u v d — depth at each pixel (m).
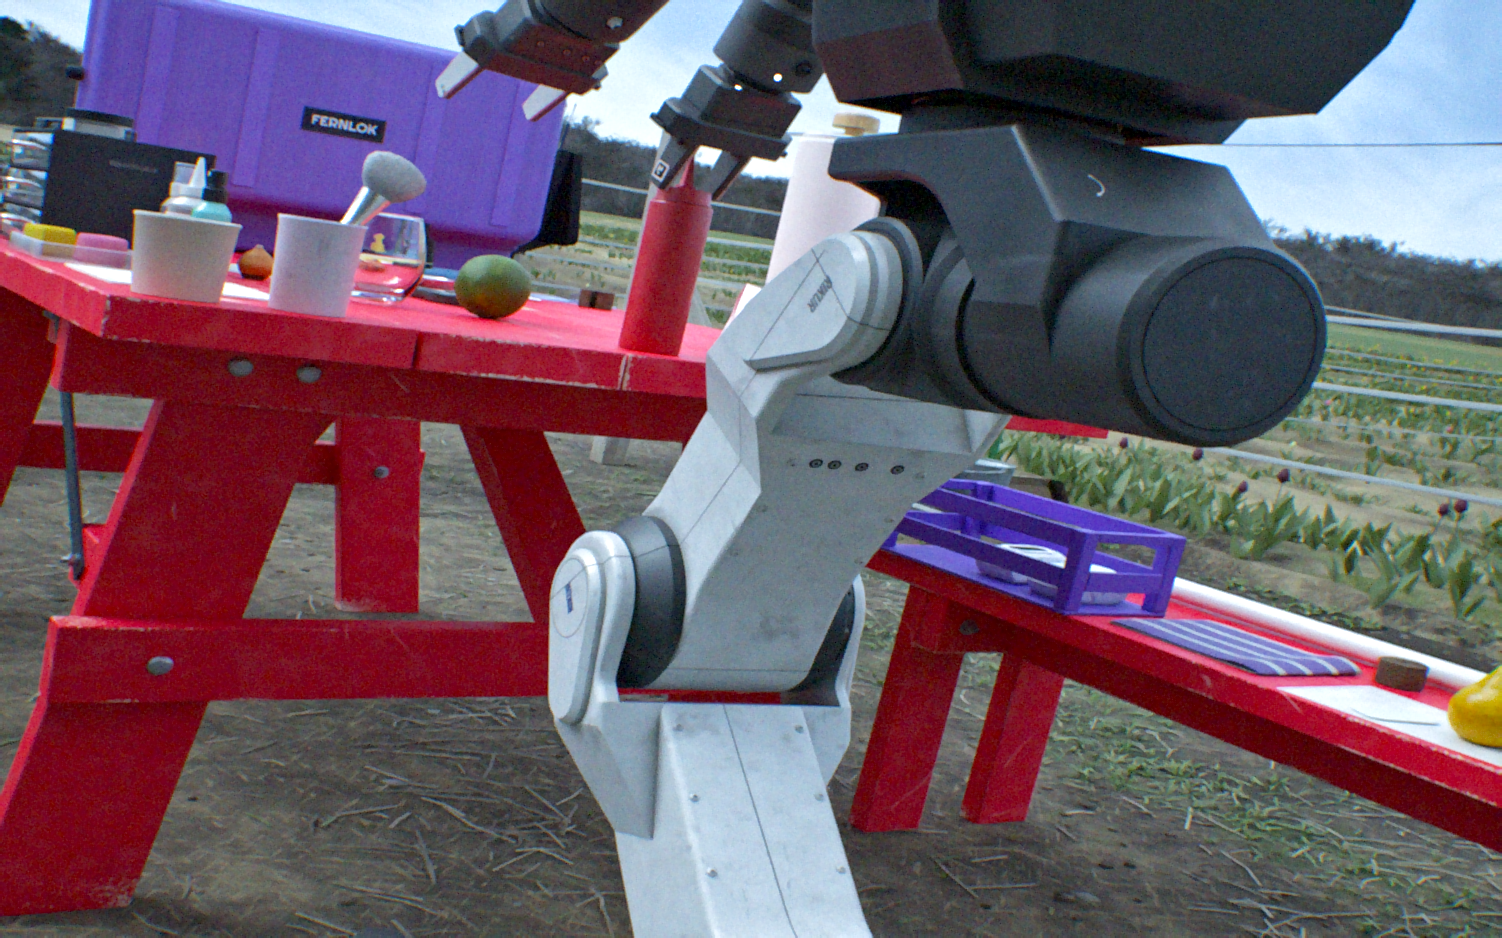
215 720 2.142
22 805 1.468
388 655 1.571
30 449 2.535
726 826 0.992
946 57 0.762
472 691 1.630
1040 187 0.722
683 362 1.337
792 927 0.957
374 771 2.034
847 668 1.109
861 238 0.824
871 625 3.381
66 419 1.615
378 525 2.827
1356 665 1.771
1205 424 0.698
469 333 1.257
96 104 2.229
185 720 1.524
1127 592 1.852
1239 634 1.819
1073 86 0.785
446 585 3.179
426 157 2.480
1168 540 1.863
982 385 0.793
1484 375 30.235
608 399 1.617
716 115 1.285
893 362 0.818
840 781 2.282
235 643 1.488
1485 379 30.025
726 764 1.026
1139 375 0.678
